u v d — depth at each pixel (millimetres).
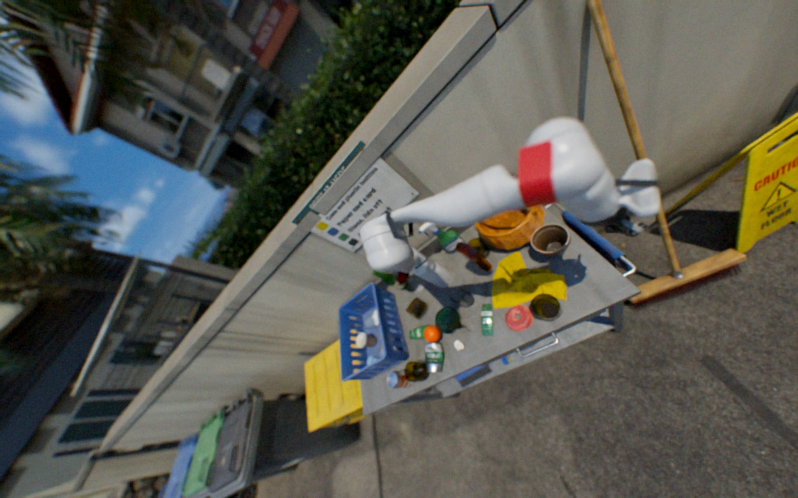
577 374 1275
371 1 2163
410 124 705
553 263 783
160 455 3077
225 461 1455
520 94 713
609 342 1242
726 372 969
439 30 684
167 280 2942
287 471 2380
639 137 741
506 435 1374
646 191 324
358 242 1011
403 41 2358
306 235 913
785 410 855
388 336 987
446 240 997
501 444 1373
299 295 1198
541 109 766
